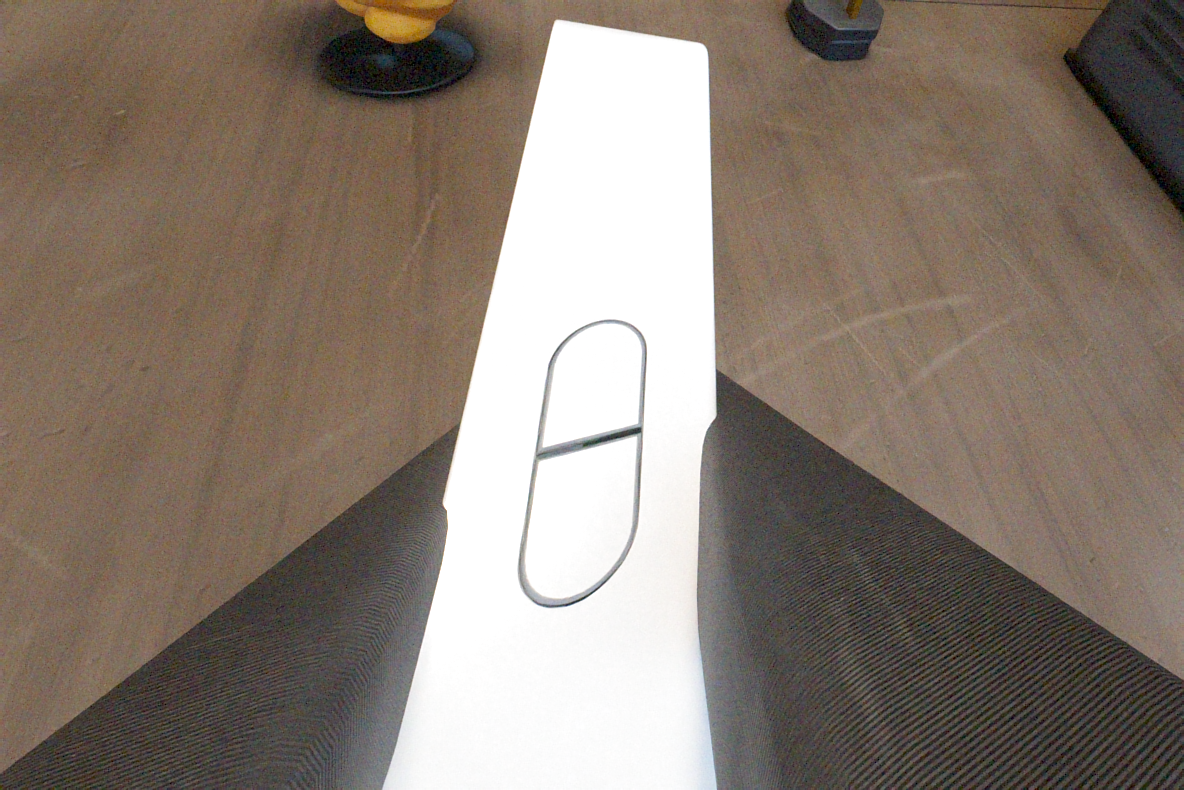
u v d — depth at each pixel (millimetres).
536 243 67
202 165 138
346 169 151
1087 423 194
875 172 238
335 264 135
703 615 51
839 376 168
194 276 123
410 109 170
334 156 152
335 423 116
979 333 201
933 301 203
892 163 246
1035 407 190
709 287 76
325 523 106
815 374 166
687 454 62
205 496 102
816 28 268
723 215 191
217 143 142
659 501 58
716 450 60
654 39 100
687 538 58
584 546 53
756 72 251
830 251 199
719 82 236
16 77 134
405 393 124
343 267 135
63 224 120
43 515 94
